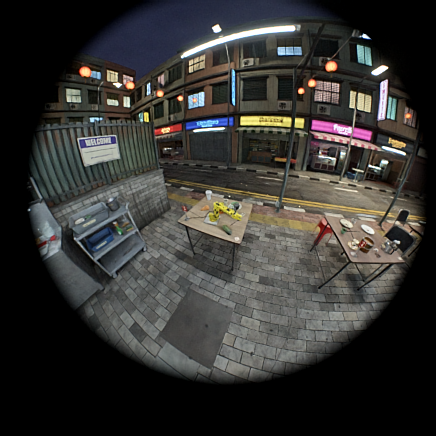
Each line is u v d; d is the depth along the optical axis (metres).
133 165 1.650
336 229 0.933
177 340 0.470
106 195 1.169
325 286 0.851
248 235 1.870
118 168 1.393
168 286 0.967
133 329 0.444
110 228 1.135
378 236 0.665
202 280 1.103
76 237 0.548
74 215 0.668
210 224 1.150
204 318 0.697
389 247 0.450
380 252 0.502
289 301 0.806
